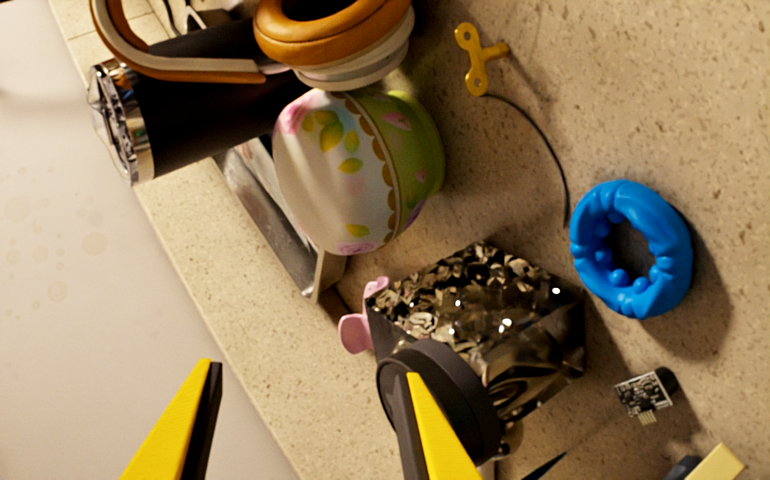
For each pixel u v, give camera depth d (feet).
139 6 2.782
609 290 1.094
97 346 1.993
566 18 1.025
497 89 1.228
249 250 2.226
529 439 1.587
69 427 1.828
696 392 1.078
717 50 0.822
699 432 1.100
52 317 2.007
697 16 0.826
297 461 1.872
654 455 1.224
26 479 1.703
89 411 1.872
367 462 1.913
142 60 1.234
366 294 1.810
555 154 1.169
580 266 1.122
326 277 1.999
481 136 1.319
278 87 1.462
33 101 2.463
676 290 0.975
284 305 2.142
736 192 0.882
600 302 1.212
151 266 2.189
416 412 0.336
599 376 1.287
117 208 2.282
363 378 2.059
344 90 1.298
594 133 1.075
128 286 2.131
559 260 1.266
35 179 2.271
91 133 2.435
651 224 0.964
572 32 1.027
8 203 2.192
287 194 1.494
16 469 1.710
